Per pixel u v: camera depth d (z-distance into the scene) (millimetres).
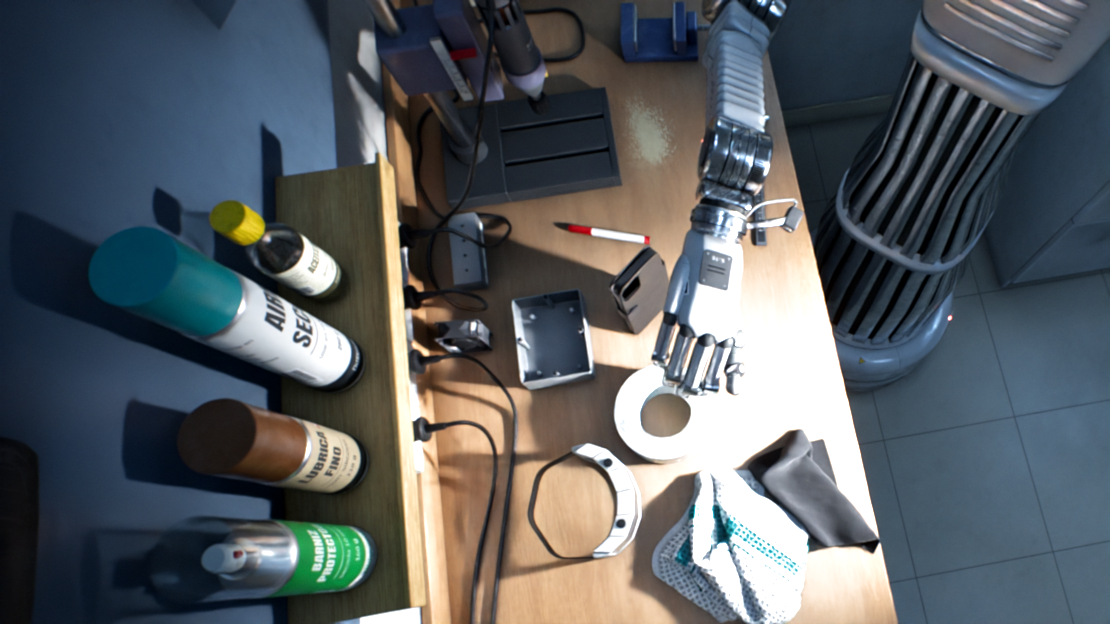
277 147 578
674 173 931
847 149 1946
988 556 1684
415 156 931
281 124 591
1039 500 1719
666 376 667
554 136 914
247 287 399
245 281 401
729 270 653
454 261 867
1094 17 661
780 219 698
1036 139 1552
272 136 573
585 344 869
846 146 1948
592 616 793
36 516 264
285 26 627
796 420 853
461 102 952
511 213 913
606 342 873
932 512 1707
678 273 647
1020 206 1674
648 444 792
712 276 645
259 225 447
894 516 1703
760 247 907
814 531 798
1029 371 1799
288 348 440
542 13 987
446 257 896
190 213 458
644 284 772
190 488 416
